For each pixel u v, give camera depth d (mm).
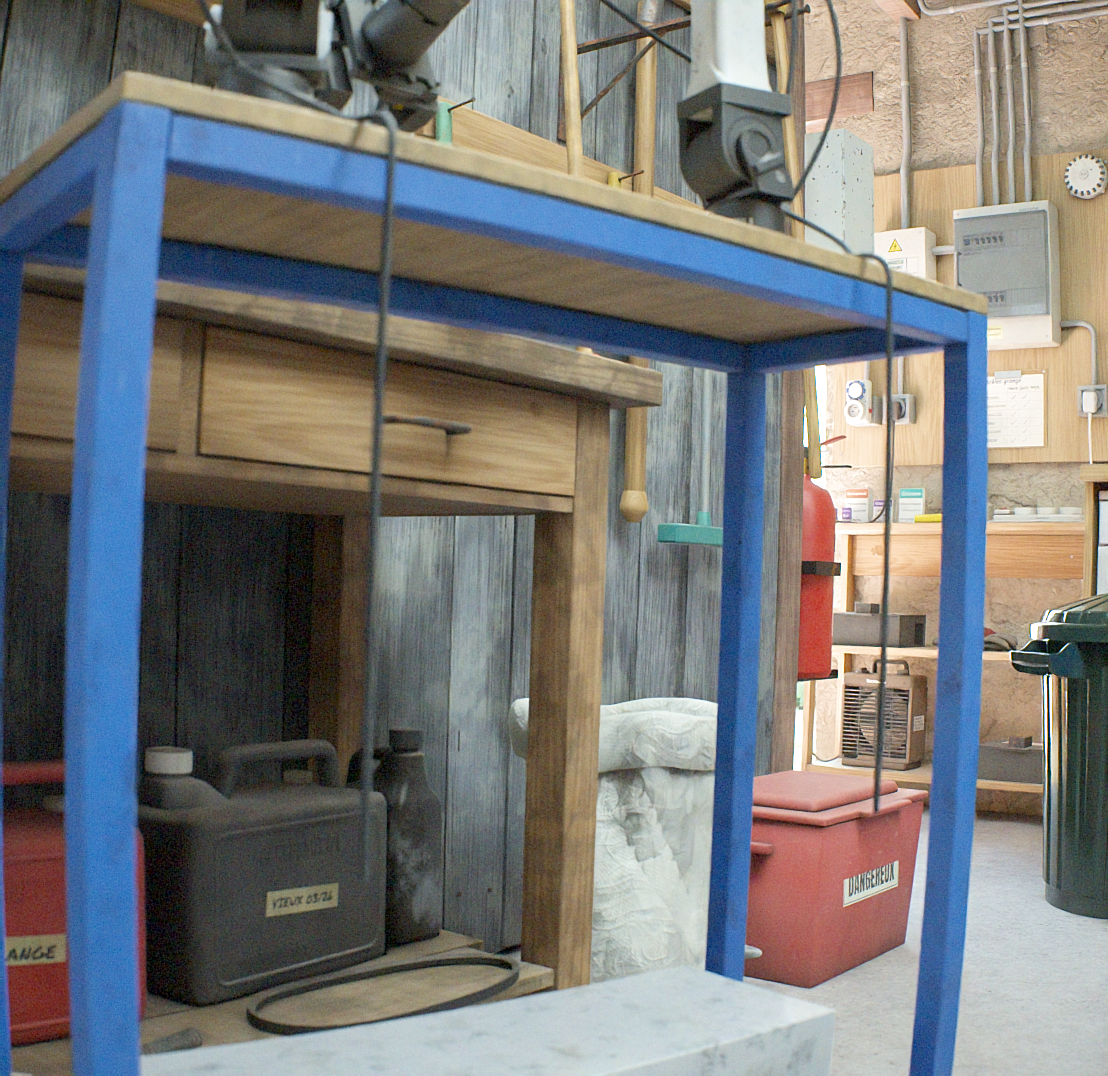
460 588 2054
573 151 1982
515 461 1443
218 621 1702
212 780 1413
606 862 1717
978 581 1107
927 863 1110
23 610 1480
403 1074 906
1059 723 2469
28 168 791
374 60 1040
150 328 672
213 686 1696
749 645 1307
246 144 705
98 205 672
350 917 1471
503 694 2131
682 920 1746
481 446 1402
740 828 1300
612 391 1508
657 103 2450
